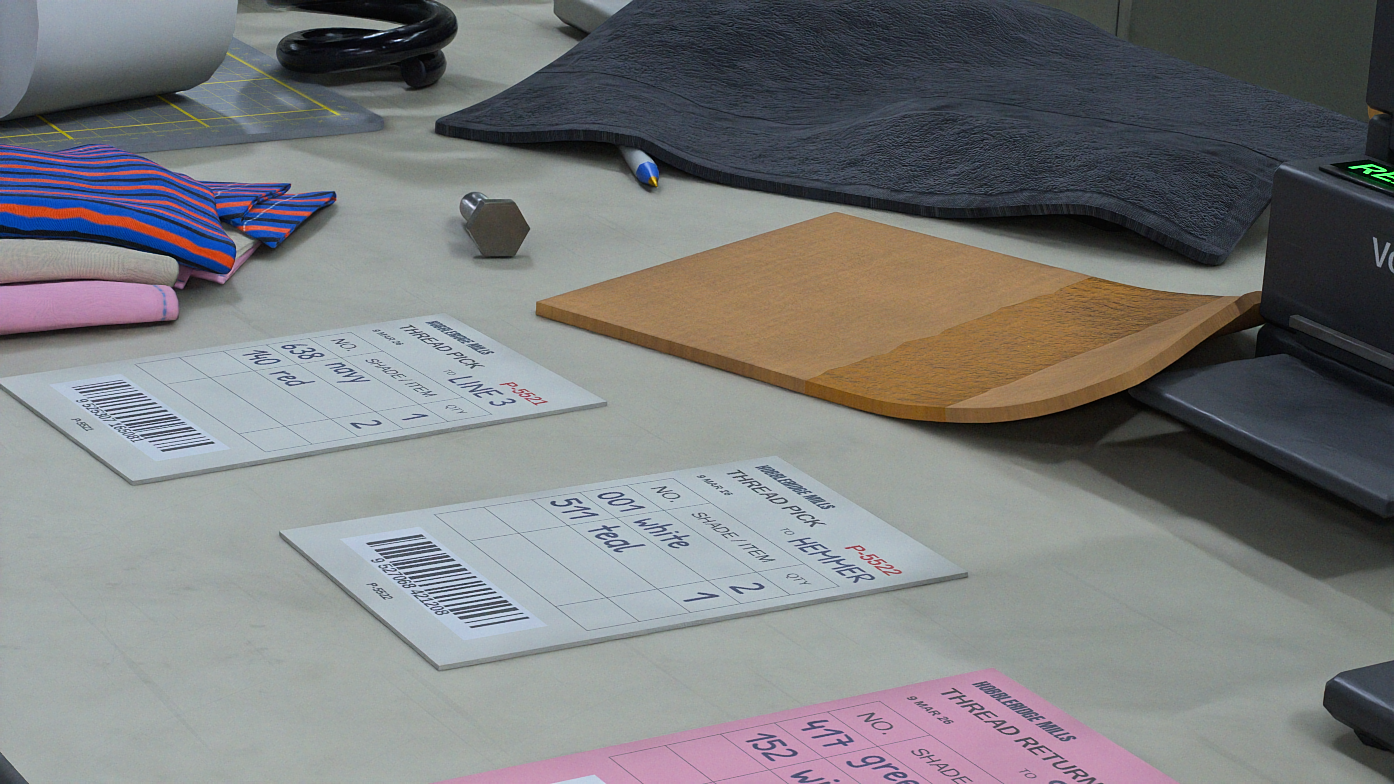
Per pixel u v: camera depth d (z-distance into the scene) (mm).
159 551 783
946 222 1092
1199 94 1267
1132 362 859
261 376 905
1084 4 3915
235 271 1002
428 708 704
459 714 702
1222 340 981
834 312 976
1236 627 768
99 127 1148
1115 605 778
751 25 1270
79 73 1131
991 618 767
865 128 1153
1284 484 863
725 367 932
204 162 1122
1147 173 1083
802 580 781
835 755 688
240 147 1143
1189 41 3903
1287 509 845
